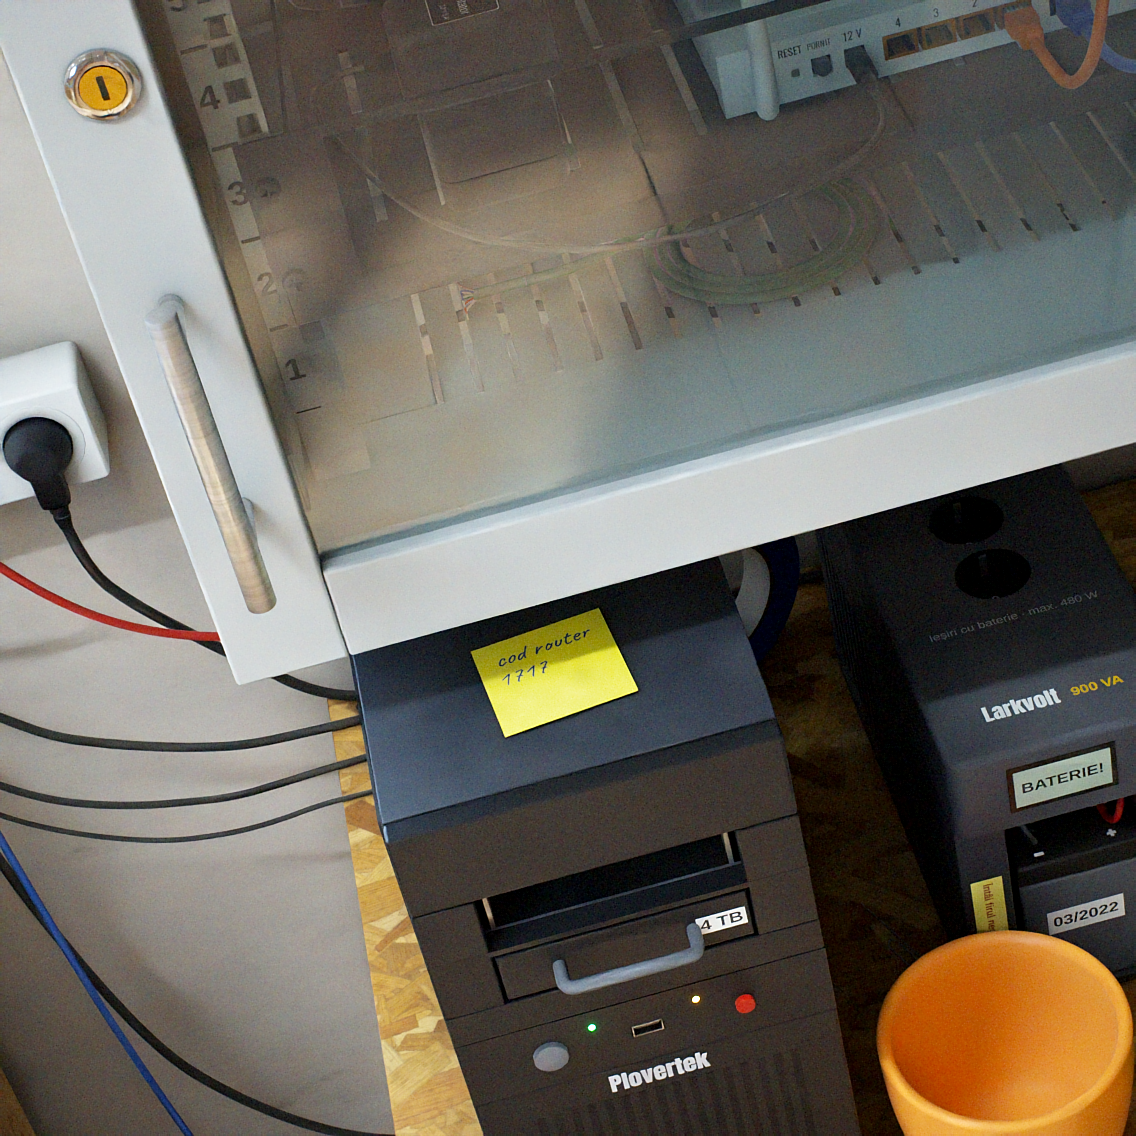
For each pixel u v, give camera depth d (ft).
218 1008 6.041
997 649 4.271
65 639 5.326
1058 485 4.552
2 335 4.876
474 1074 3.856
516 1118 3.931
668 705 3.641
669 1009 3.843
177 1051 6.103
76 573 5.232
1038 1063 4.322
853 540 4.552
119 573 5.250
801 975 3.848
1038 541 4.452
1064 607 4.315
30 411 4.805
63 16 2.946
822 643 5.304
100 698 5.434
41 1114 6.152
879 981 4.611
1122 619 4.266
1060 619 4.295
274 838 5.753
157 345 3.063
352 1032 6.165
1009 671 4.227
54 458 4.800
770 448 3.491
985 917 4.331
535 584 3.554
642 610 3.805
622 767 3.566
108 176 3.075
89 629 5.321
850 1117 4.063
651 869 3.760
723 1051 3.920
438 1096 4.613
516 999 3.782
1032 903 4.345
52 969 5.876
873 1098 4.422
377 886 5.034
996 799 4.141
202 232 3.141
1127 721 4.094
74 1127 6.198
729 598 3.787
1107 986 4.091
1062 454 3.574
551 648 3.776
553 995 3.783
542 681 3.726
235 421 3.312
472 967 3.720
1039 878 4.312
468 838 3.567
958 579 4.460
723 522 3.545
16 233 4.754
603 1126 3.976
